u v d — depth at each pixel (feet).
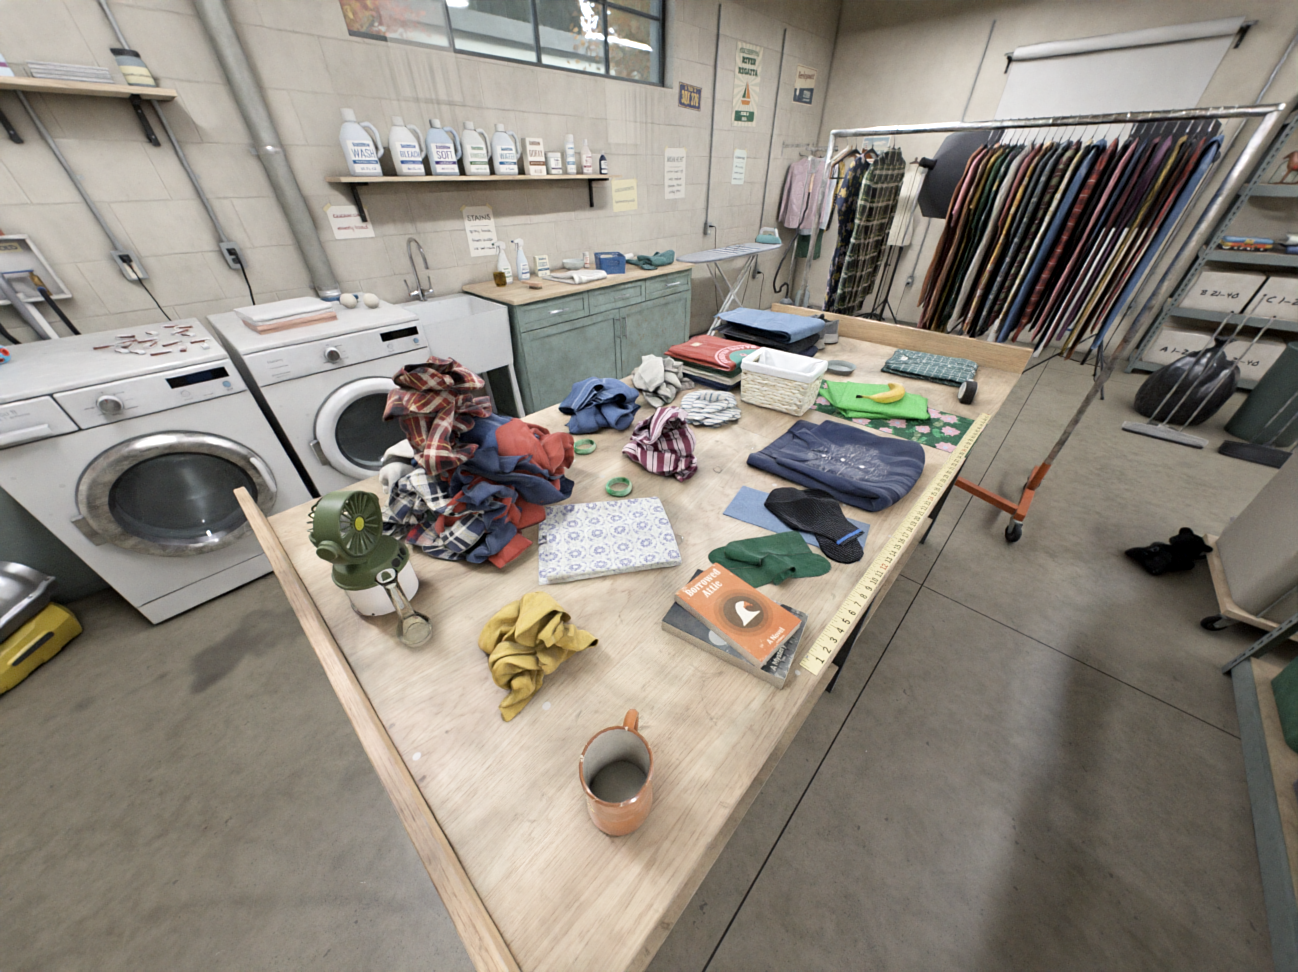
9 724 4.866
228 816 4.160
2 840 4.017
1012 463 9.107
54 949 3.450
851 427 4.044
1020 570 6.671
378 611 2.492
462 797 1.789
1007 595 6.280
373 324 6.295
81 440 4.750
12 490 4.547
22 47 5.047
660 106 11.413
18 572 5.252
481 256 9.676
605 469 3.761
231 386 5.443
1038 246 5.683
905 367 5.410
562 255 11.099
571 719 2.042
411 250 8.663
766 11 12.678
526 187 9.778
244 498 2.957
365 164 7.212
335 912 3.616
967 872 3.803
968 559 6.864
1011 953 3.409
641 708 2.083
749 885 3.741
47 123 5.346
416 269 8.860
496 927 1.482
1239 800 4.228
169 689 5.189
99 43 5.381
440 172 8.057
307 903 3.661
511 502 2.934
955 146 12.195
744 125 13.870
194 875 3.811
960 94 13.933
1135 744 4.644
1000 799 4.244
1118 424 10.480
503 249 9.963
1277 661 5.419
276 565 2.449
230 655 5.552
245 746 4.668
